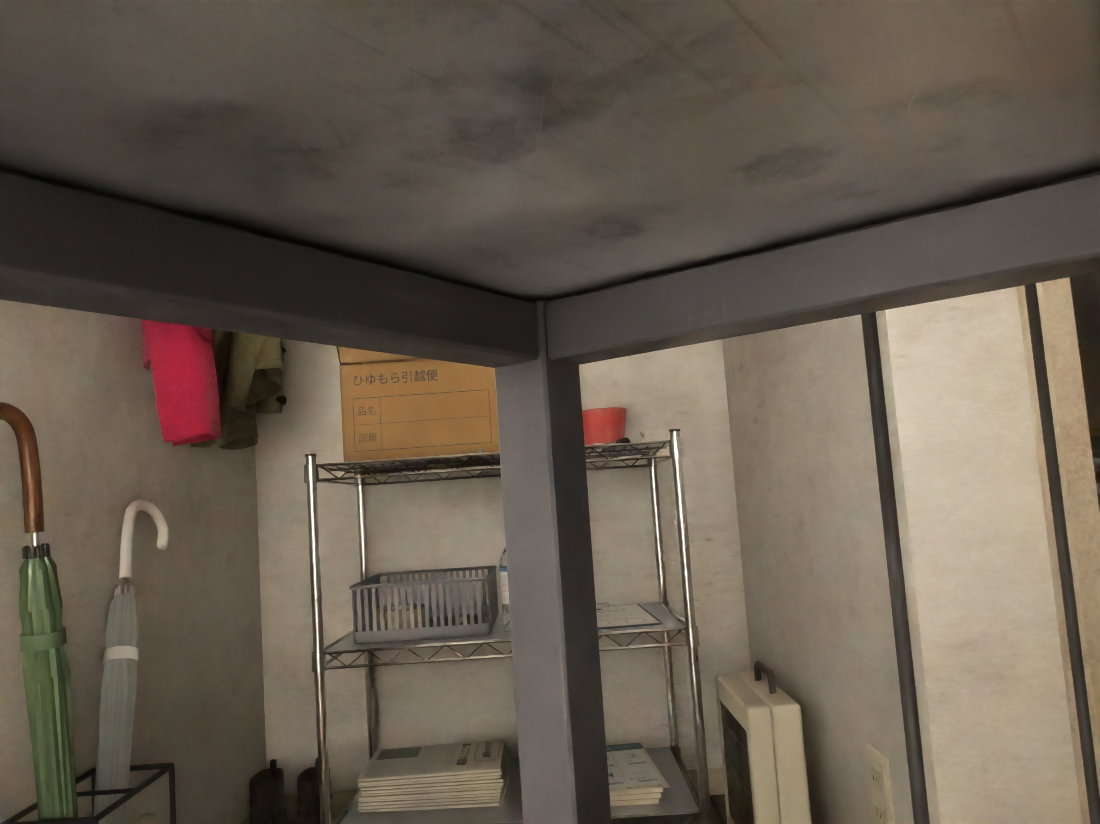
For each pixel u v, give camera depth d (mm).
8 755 1061
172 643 1526
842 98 187
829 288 281
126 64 154
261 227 244
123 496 1388
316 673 1537
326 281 260
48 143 183
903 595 318
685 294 312
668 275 316
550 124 190
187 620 1593
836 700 1350
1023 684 1009
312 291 256
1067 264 245
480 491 2005
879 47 166
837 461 1268
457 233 261
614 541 1991
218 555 1759
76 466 1257
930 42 165
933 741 1004
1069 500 977
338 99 172
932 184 246
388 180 216
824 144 211
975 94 189
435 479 1969
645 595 1978
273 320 247
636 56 163
